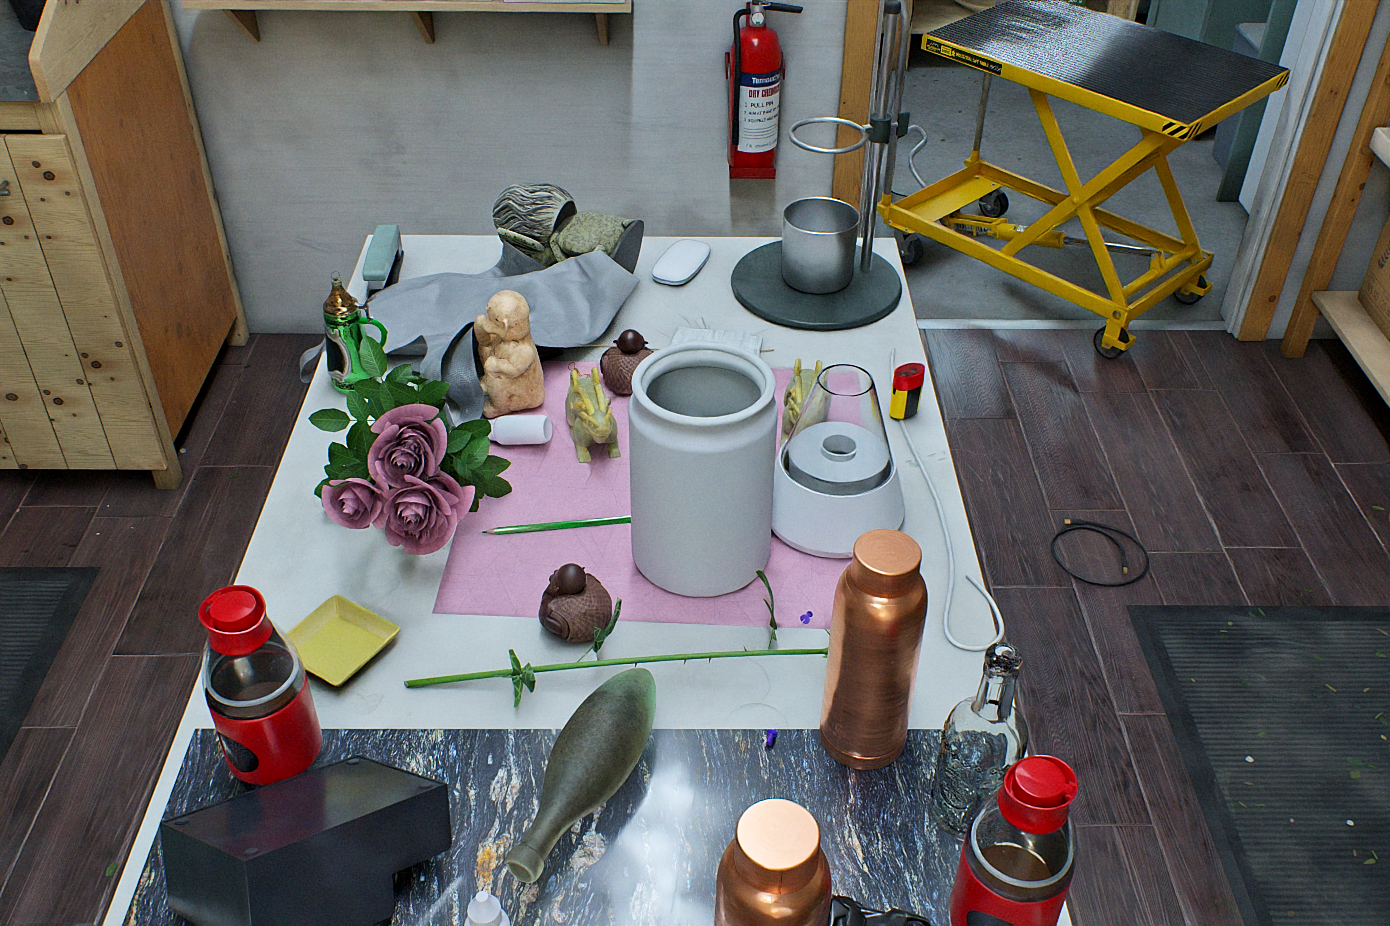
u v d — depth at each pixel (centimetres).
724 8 275.3
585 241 166.1
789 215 171.8
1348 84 285.4
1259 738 228.0
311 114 289.2
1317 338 328.7
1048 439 294.9
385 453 122.8
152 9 263.5
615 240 166.5
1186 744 226.9
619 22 276.9
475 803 109.3
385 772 106.4
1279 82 299.0
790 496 131.9
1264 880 205.8
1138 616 251.1
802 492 130.7
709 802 109.7
